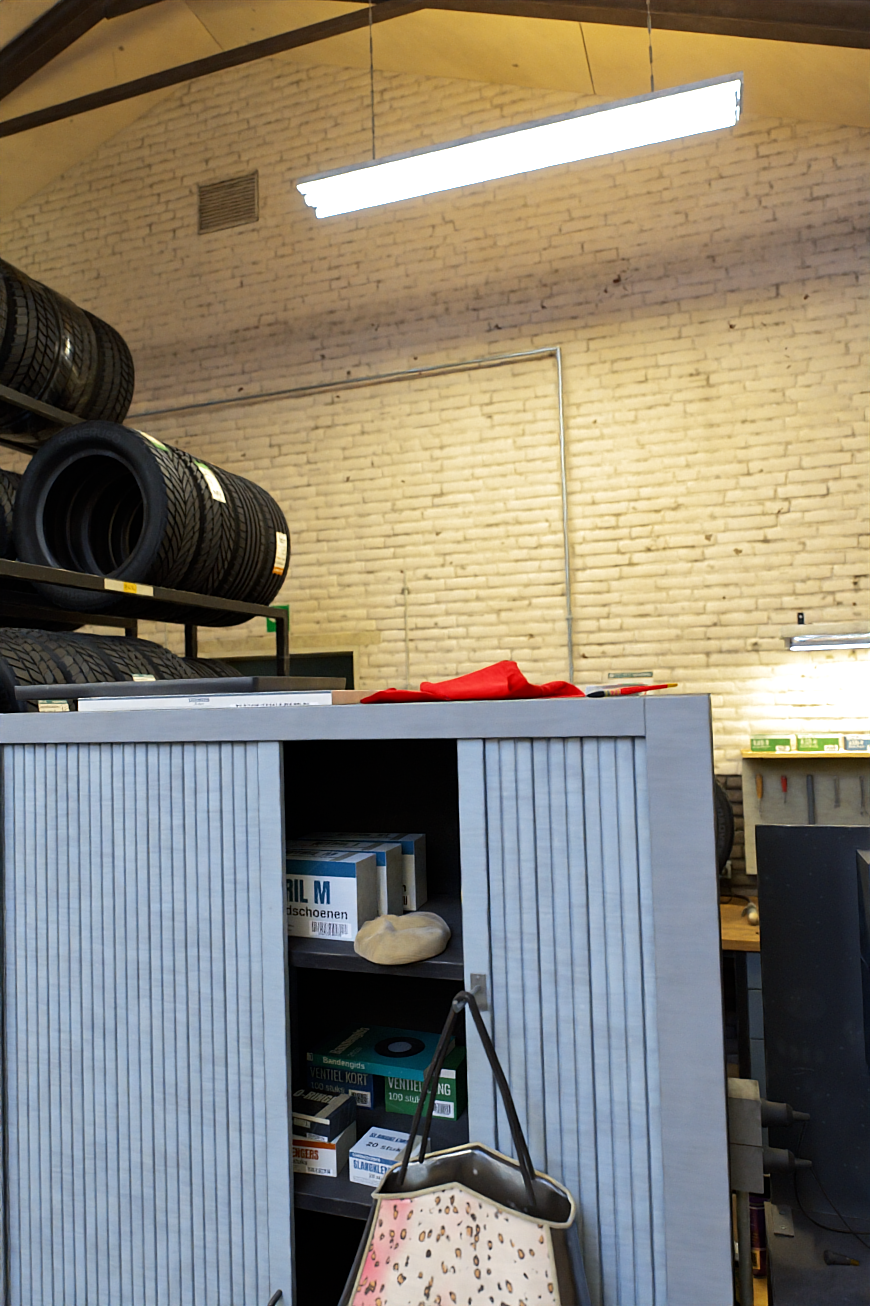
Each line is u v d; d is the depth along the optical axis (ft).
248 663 15.885
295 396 15.206
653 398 13.188
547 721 3.616
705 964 3.373
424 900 4.933
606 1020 3.528
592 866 3.568
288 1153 3.955
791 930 4.495
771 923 4.528
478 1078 3.676
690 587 12.917
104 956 4.350
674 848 3.428
